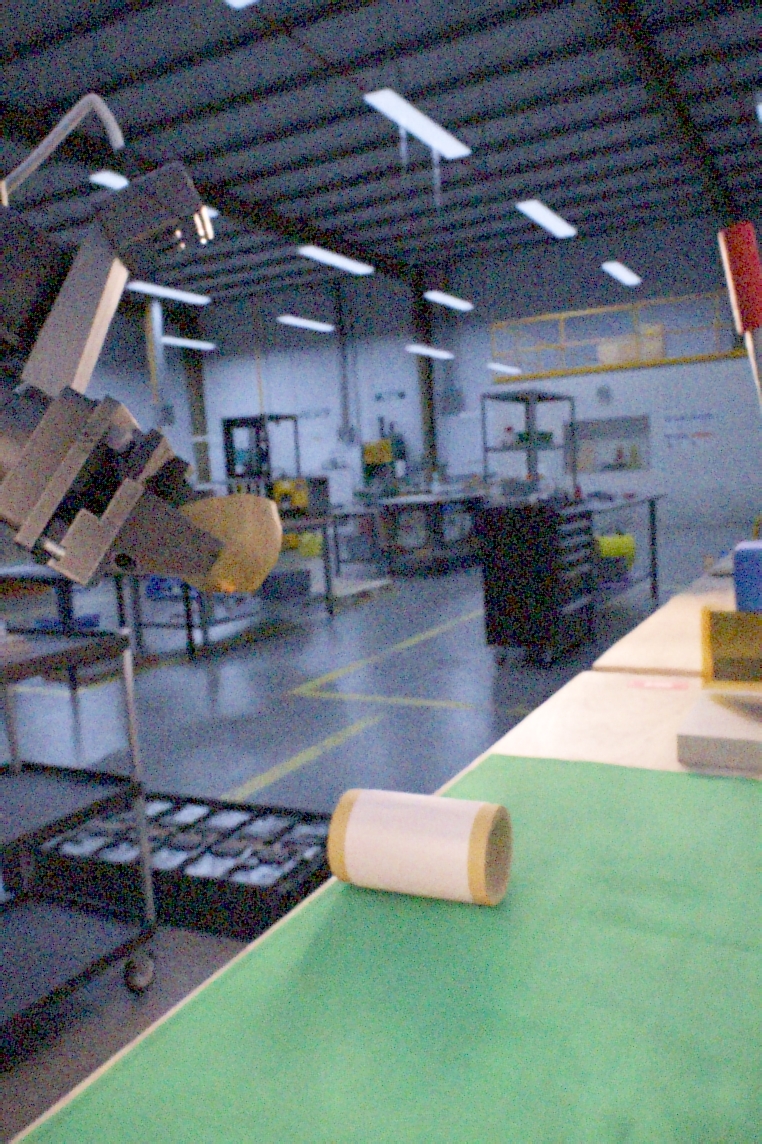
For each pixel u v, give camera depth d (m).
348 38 12.401
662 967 0.518
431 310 26.386
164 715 4.685
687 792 0.788
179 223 0.375
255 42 12.067
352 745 3.970
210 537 0.369
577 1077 0.431
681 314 23.111
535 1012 0.483
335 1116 0.412
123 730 4.439
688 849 0.673
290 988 0.519
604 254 23.827
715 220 22.437
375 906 0.612
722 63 13.887
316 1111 0.415
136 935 2.057
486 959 0.537
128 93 13.719
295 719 4.456
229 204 18.135
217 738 4.203
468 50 12.964
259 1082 0.440
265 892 2.278
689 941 0.544
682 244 22.877
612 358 17.246
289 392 29.119
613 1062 0.440
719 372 15.159
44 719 4.748
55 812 1.951
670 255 23.048
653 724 1.000
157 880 2.431
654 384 15.688
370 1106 0.417
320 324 24.992
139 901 2.470
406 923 0.587
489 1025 0.475
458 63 13.360
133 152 15.589
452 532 17.299
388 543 10.384
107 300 0.389
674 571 9.387
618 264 19.534
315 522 7.578
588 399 16.271
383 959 0.545
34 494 0.355
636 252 23.435
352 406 28.077
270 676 5.472
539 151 17.303
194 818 2.801
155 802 3.000
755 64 13.992
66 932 2.124
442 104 14.818
